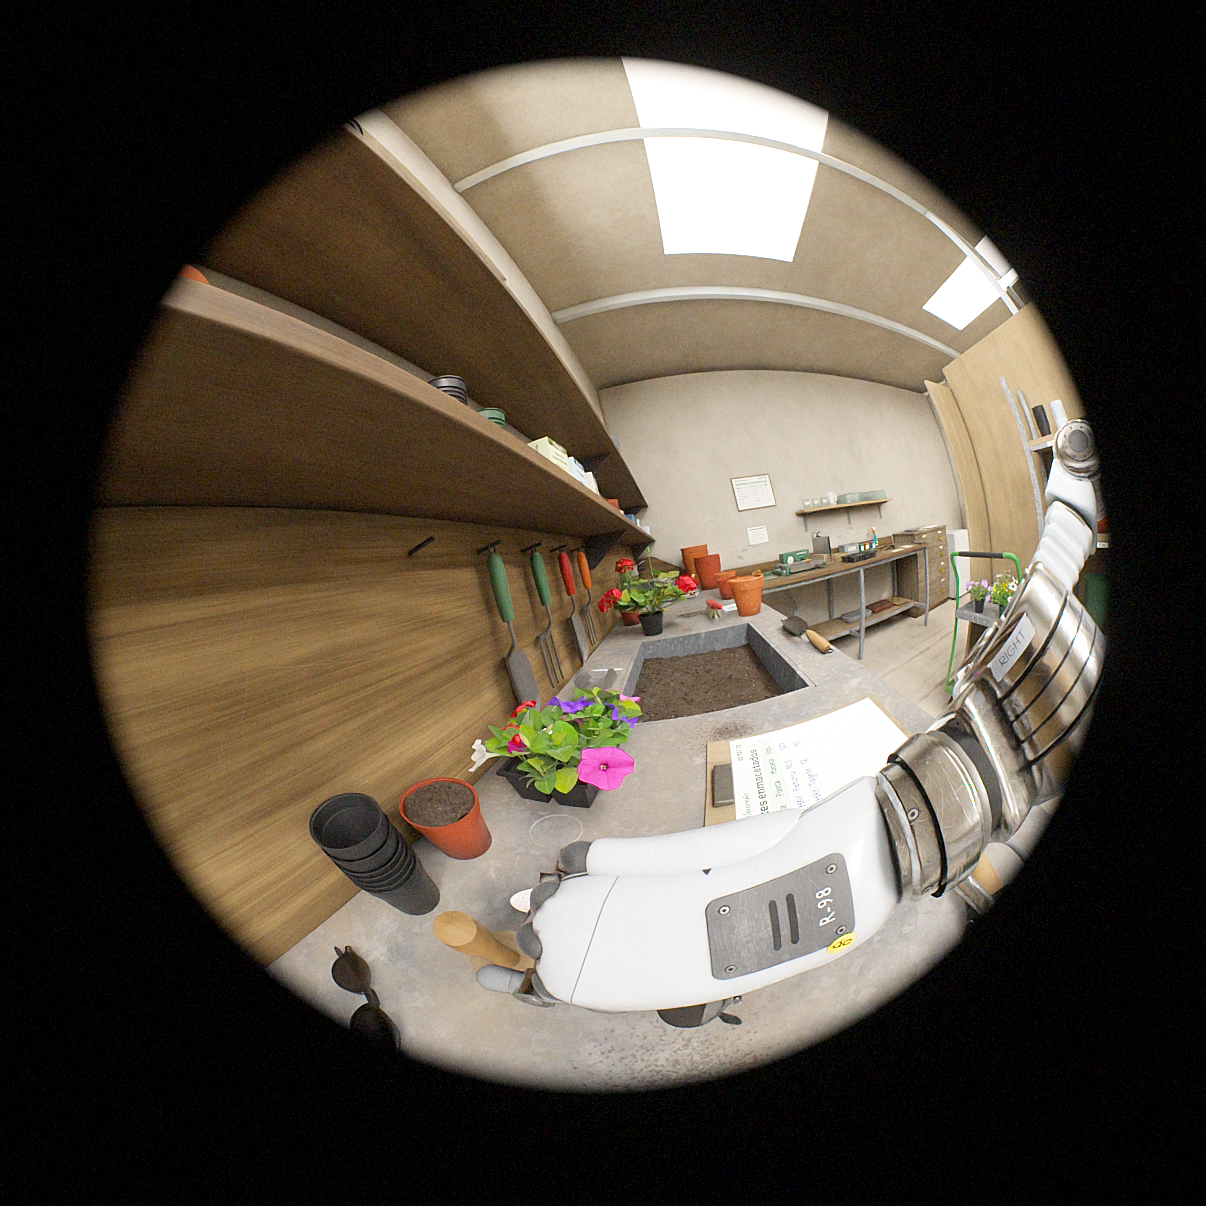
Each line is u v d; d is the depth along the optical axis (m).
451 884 0.140
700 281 1.193
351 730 0.199
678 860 0.053
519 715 0.393
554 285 1.226
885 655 1.515
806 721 0.340
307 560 0.192
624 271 1.141
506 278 0.784
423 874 0.120
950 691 0.513
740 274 1.020
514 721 0.403
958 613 0.537
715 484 2.625
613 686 0.746
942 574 1.480
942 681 0.727
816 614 2.440
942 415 0.483
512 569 0.655
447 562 0.447
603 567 1.504
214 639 0.060
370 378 0.095
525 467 0.324
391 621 0.311
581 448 1.091
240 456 0.060
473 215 0.395
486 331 0.363
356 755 0.190
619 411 2.778
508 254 0.830
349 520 0.257
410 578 0.360
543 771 0.279
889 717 0.221
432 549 0.414
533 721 0.418
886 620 2.087
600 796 0.326
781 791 0.224
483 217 0.471
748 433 2.489
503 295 0.282
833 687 0.395
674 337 1.995
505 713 0.511
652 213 0.575
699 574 2.102
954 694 0.079
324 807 0.104
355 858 0.072
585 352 2.166
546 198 0.432
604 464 1.337
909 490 1.908
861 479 2.159
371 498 0.255
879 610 1.904
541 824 0.272
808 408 2.256
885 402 1.839
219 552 0.074
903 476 1.920
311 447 0.115
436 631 0.394
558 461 0.674
